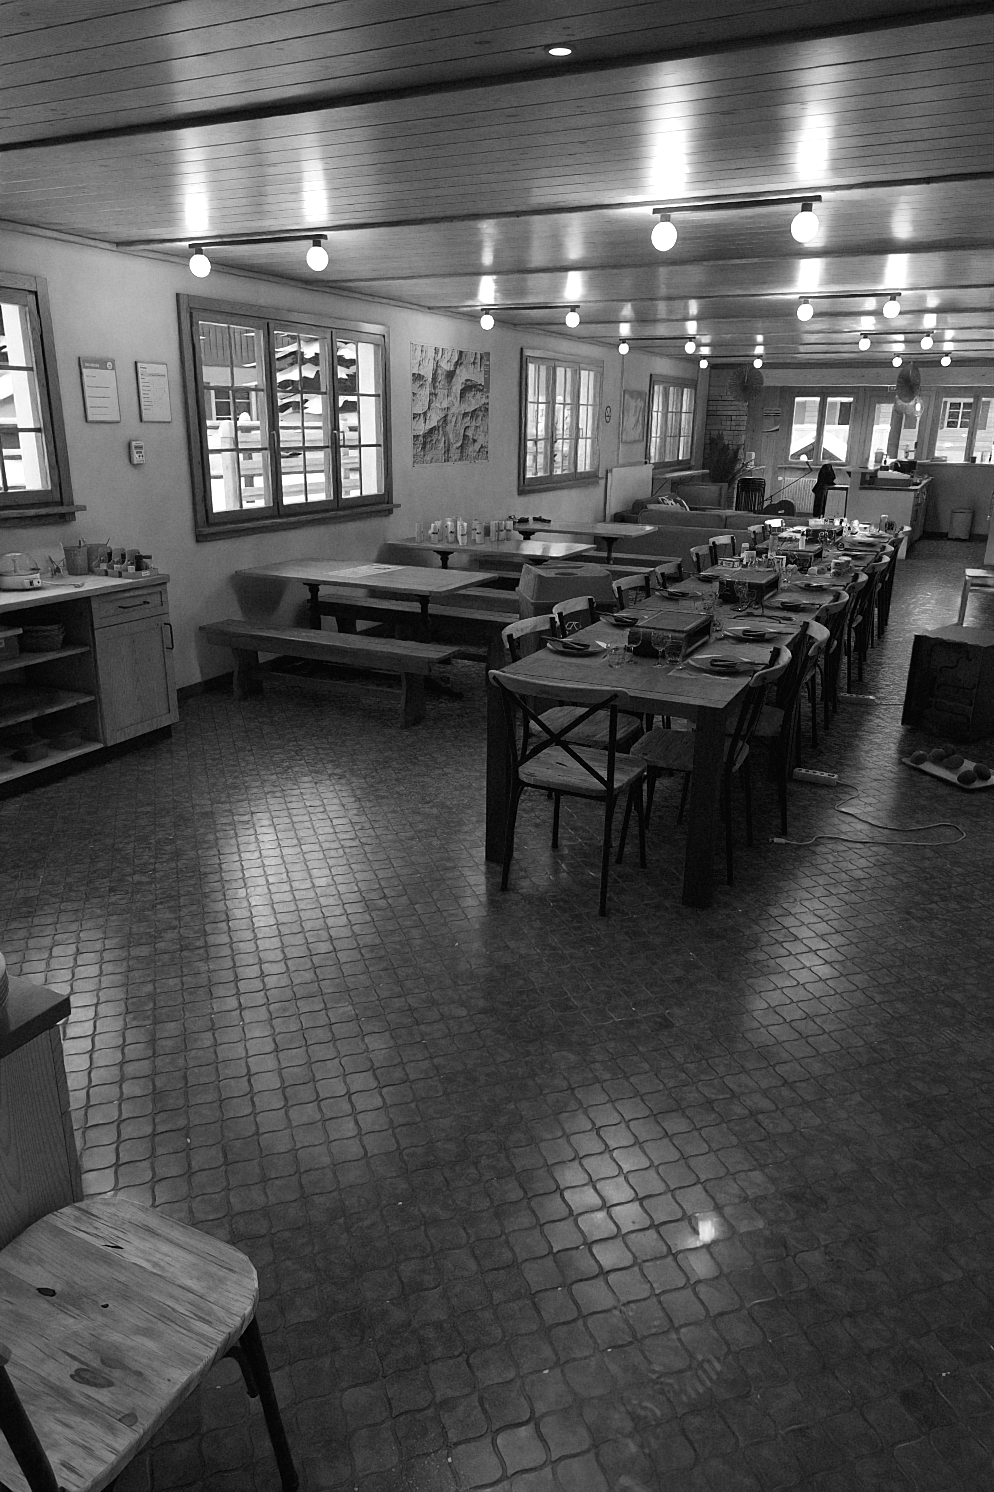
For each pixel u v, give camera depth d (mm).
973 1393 1831
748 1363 1879
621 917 3536
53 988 3054
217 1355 1382
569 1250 2126
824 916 3567
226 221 4476
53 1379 1335
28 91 2700
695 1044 2826
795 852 4091
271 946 3310
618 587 5214
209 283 5784
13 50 2395
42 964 3185
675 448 14570
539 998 3037
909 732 5695
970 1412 1796
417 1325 1945
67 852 3991
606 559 9054
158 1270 1504
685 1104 2579
